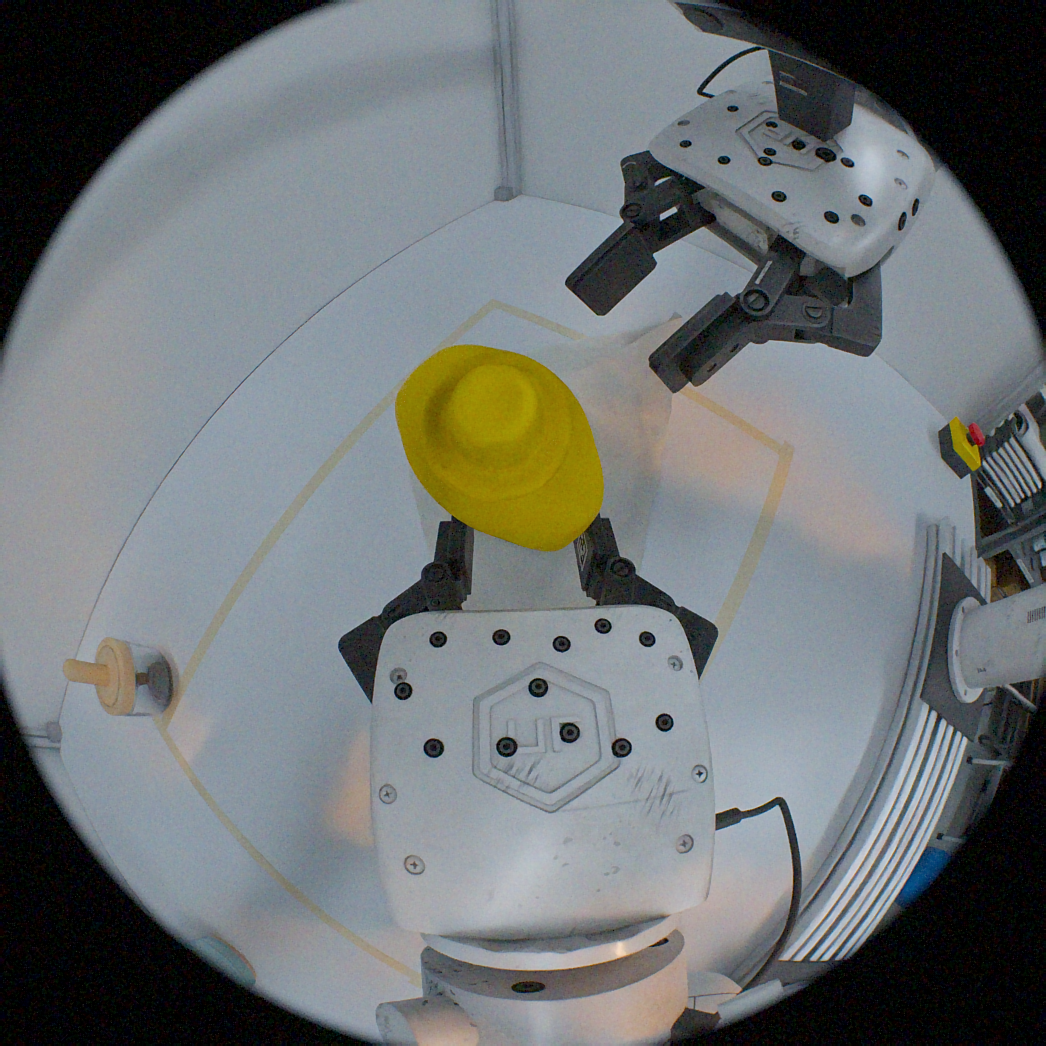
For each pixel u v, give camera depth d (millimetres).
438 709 90
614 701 92
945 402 353
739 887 179
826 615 273
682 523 314
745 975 112
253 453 361
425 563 307
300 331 442
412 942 169
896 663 243
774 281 90
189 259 239
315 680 269
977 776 490
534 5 185
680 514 317
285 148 234
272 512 330
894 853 128
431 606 130
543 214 550
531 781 77
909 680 226
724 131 75
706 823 67
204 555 314
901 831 136
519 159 517
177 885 147
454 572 148
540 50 277
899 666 241
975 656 161
